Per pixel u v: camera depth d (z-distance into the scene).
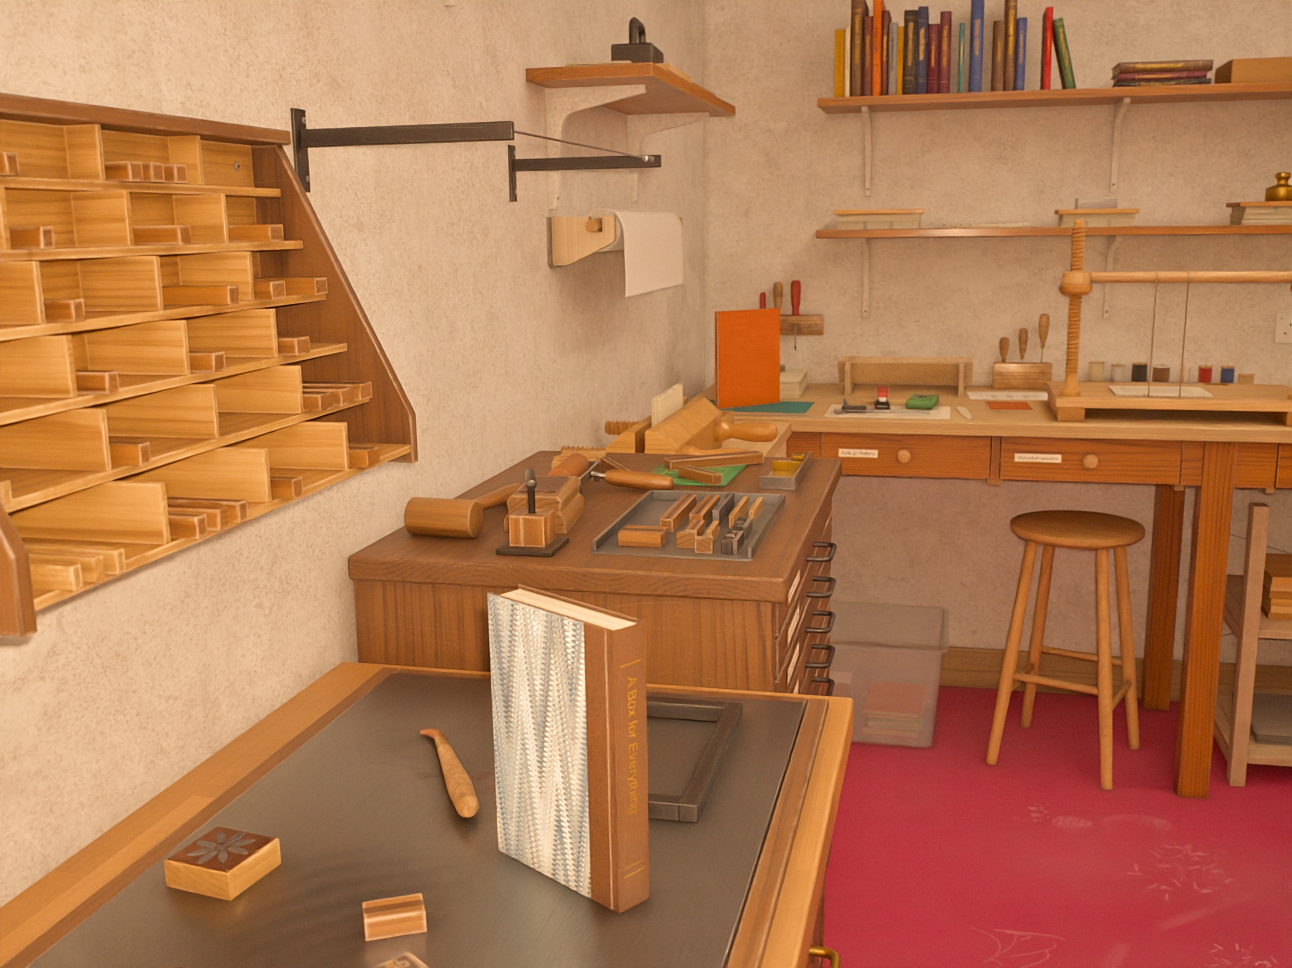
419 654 1.498
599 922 0.886
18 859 0.992
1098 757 3.217
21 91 0.968
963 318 3.528
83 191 1.006
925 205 3.491
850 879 2.639
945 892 2.581
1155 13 3.258
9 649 0.976
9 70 0.955
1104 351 3.456
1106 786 3.026
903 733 3.355
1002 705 3.152
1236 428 2.764
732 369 3.174
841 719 1.279
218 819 1.050
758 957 0.845
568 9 2.319
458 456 1.869
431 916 0.897
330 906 0.912
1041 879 2.624
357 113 1.516
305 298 1.240
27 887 1.003
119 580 1.106
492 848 0.994
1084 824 2.860
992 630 3.685
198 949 0.858
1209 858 2.696
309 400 1.166
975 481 3.611
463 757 1.167
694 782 1.070
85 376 0.903
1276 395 2.865
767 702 1.290
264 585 1.344
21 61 0.967
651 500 1.745
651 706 1.255
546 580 1.426
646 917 0.891
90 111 0.973
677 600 1.407
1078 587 3.602
